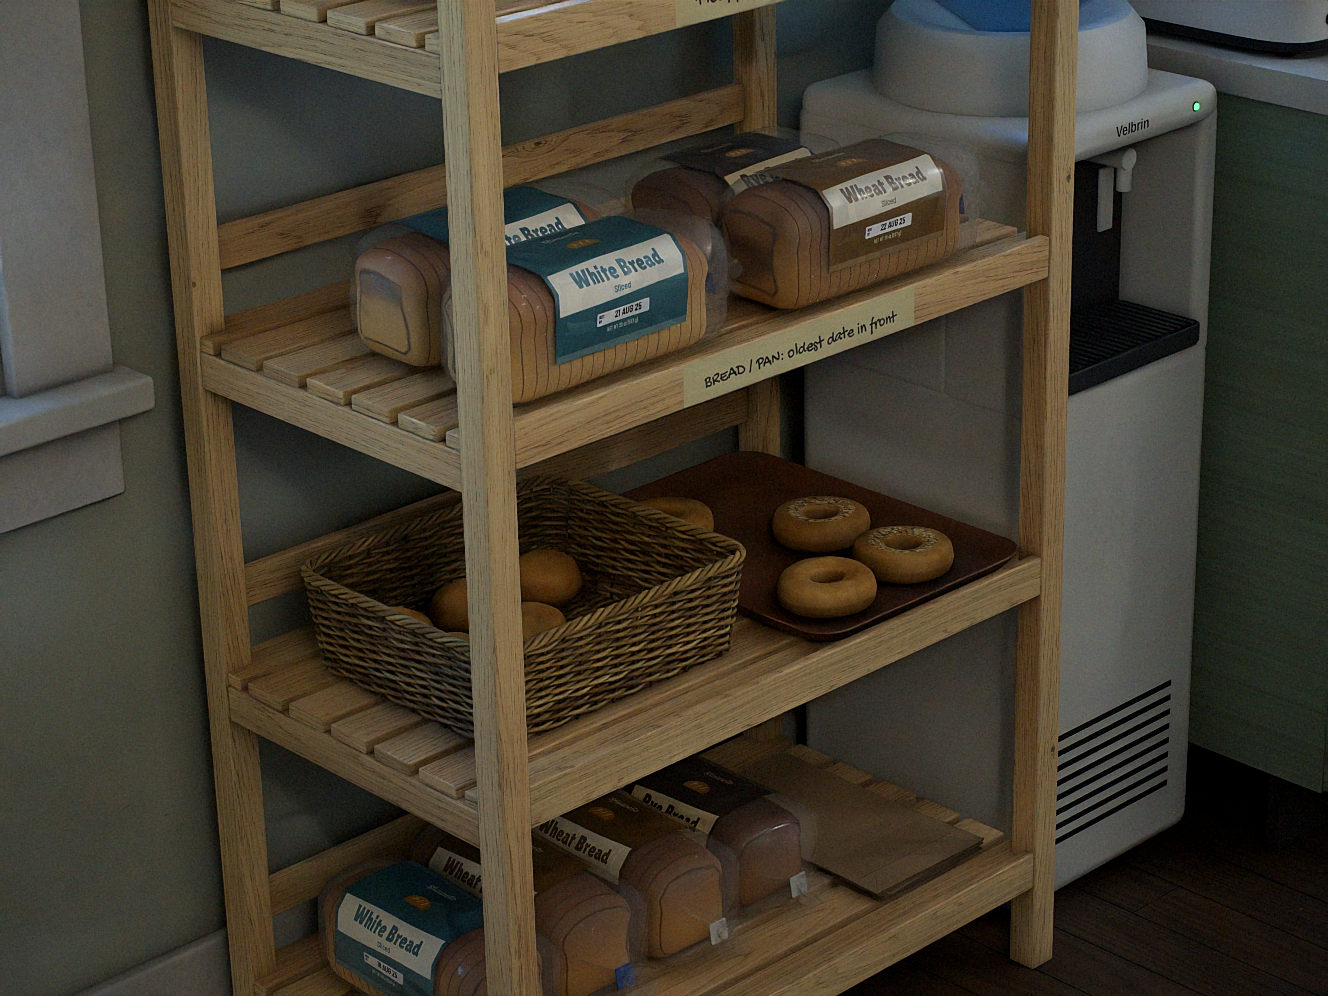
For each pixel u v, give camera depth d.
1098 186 3.321
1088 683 3.414
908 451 3.356
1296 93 3.255
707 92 3.276
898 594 3.125
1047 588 3.197
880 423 3.375
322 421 2.761
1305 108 3.252
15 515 2.839
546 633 2.809
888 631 3.037
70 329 2.827
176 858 3.107
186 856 3.115
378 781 2.858
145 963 3.108
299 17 2.623
